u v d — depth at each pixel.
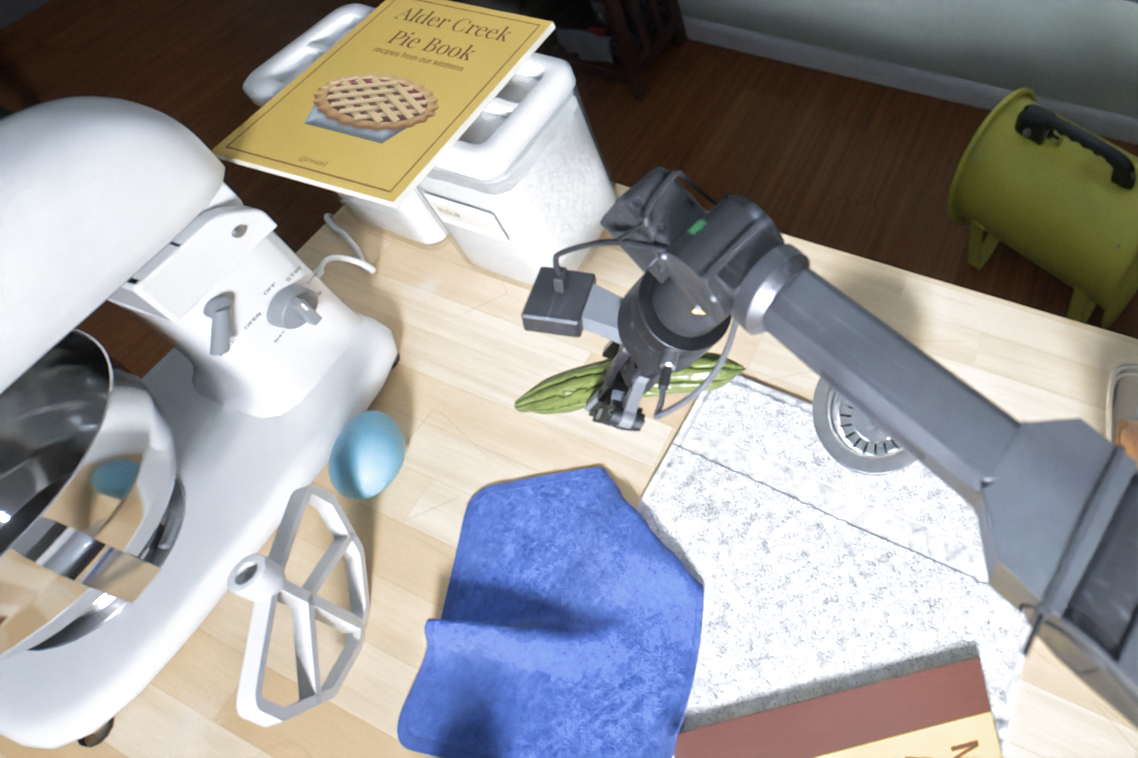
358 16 0.876
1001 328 0.839
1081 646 0.352
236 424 0.758
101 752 0.616
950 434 0.405
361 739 0.616
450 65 0.799
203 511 0.705
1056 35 2.040
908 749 0.589
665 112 2.323
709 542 0.699
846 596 0.666
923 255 1.945
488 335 0.853
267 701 0.545
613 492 0.725
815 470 0.739
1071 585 0.360
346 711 0.629
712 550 0.694
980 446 0.400
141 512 0.619
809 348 0.445
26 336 0.554
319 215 2.095
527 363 0.828
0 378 0.546
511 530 0.713
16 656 0.633
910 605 0.660
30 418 0.689
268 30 2.657
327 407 0.766
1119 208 1.576
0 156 0.563
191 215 0.646
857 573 0.678
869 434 0.718
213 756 0.613
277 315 0.730
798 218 2.037
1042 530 0.374
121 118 0.609
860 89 2.363
